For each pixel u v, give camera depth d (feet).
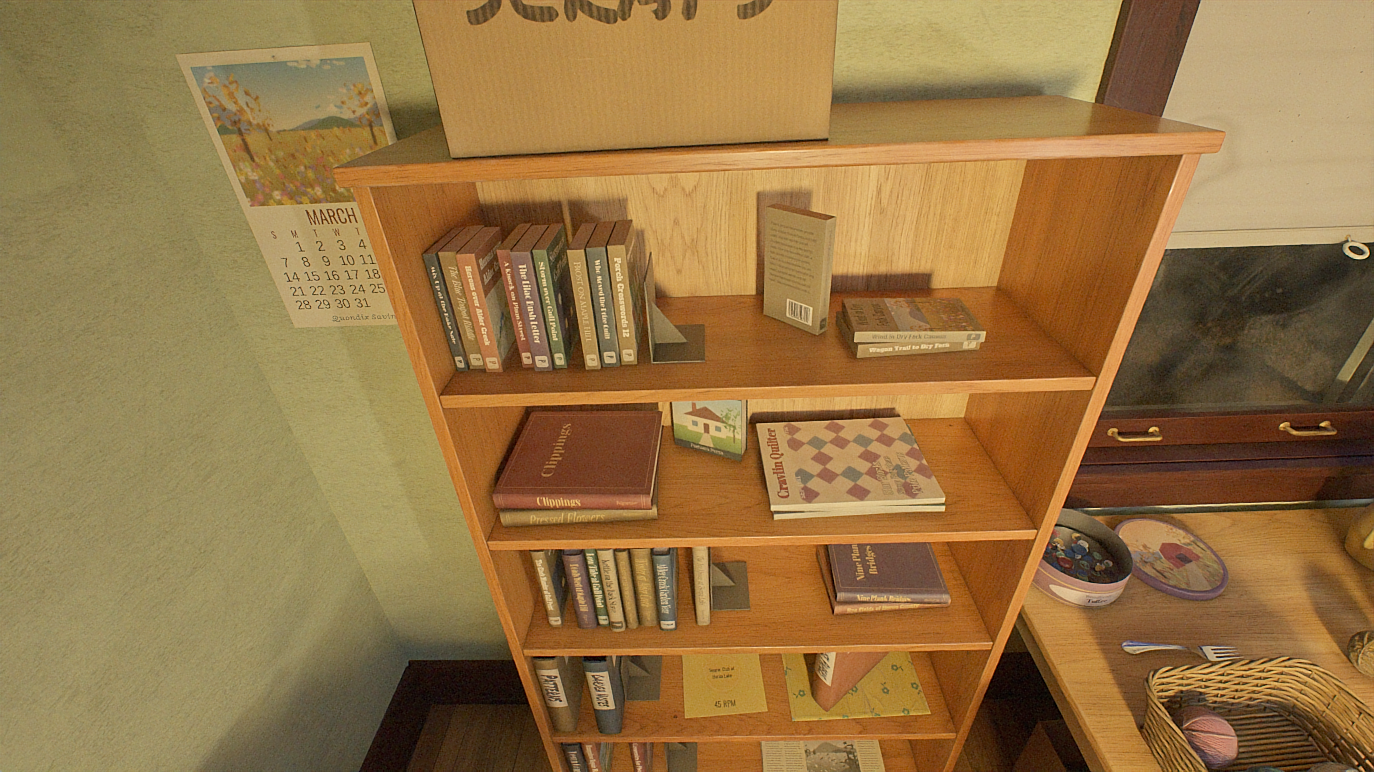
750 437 3.517
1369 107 2.759
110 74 2.728
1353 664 3.009
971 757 4.866
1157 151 1.820
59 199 2.494
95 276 2.638
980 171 2.820
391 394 3.706
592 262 2.321
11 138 2.319
